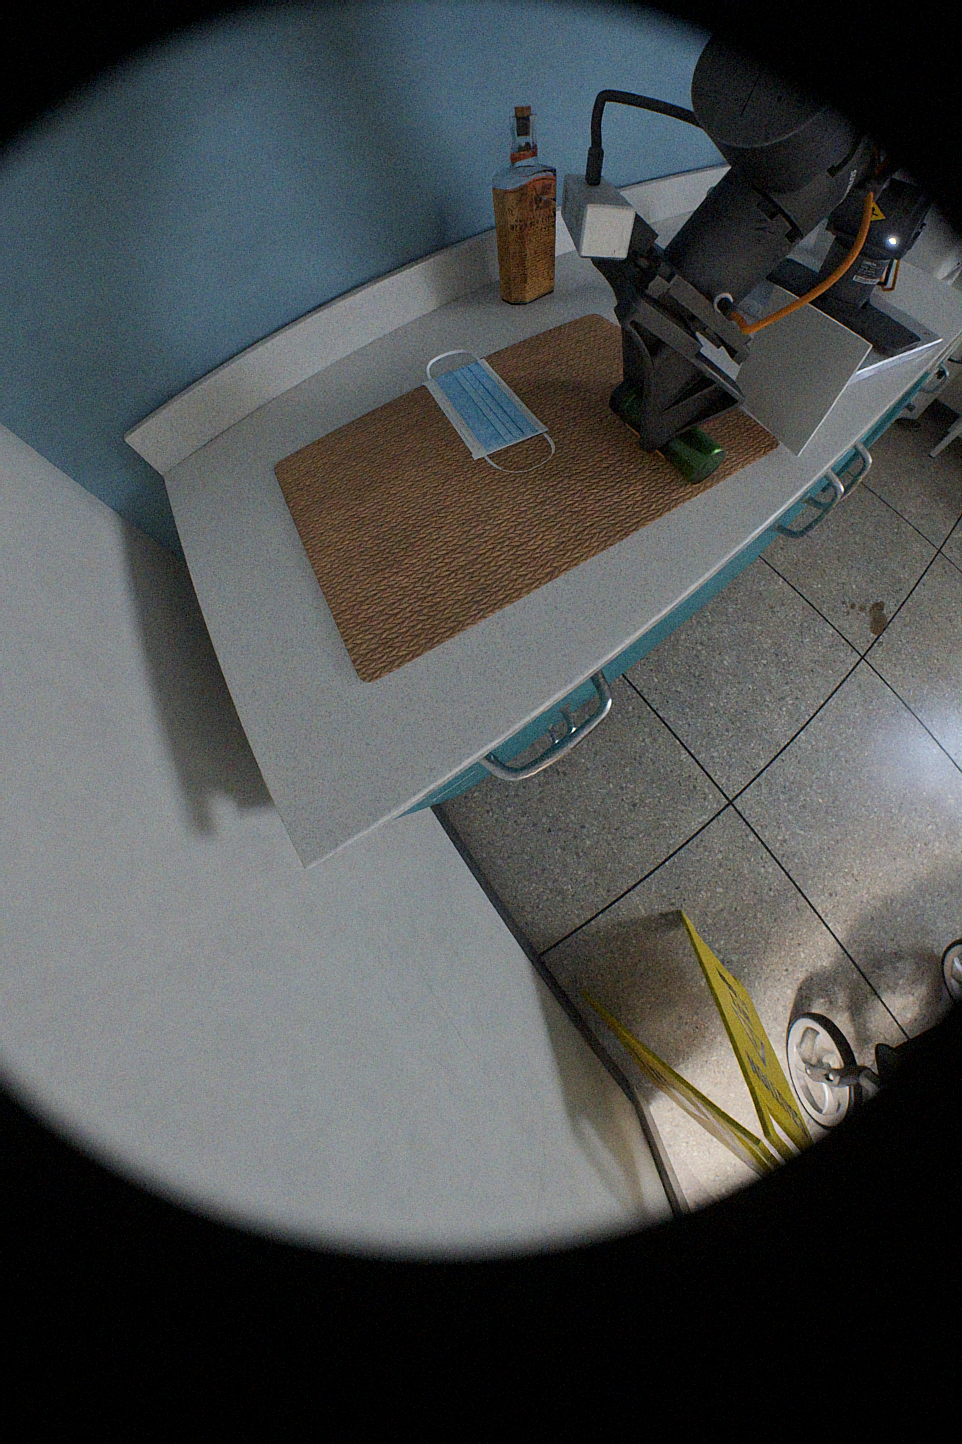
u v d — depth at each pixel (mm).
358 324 400
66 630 254
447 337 402
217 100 199
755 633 1048
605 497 278
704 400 223
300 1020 216
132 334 303
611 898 866
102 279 255
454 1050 325
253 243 303
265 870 301
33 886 135
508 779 313
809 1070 515
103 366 307
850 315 291
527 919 883
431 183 334
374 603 278
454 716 239
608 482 283
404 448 335
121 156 196
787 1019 650
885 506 1105
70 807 180
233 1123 129
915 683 878
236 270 314
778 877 794
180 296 304
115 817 205
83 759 208
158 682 330
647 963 786
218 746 358
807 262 355
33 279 222
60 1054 97
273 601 299
